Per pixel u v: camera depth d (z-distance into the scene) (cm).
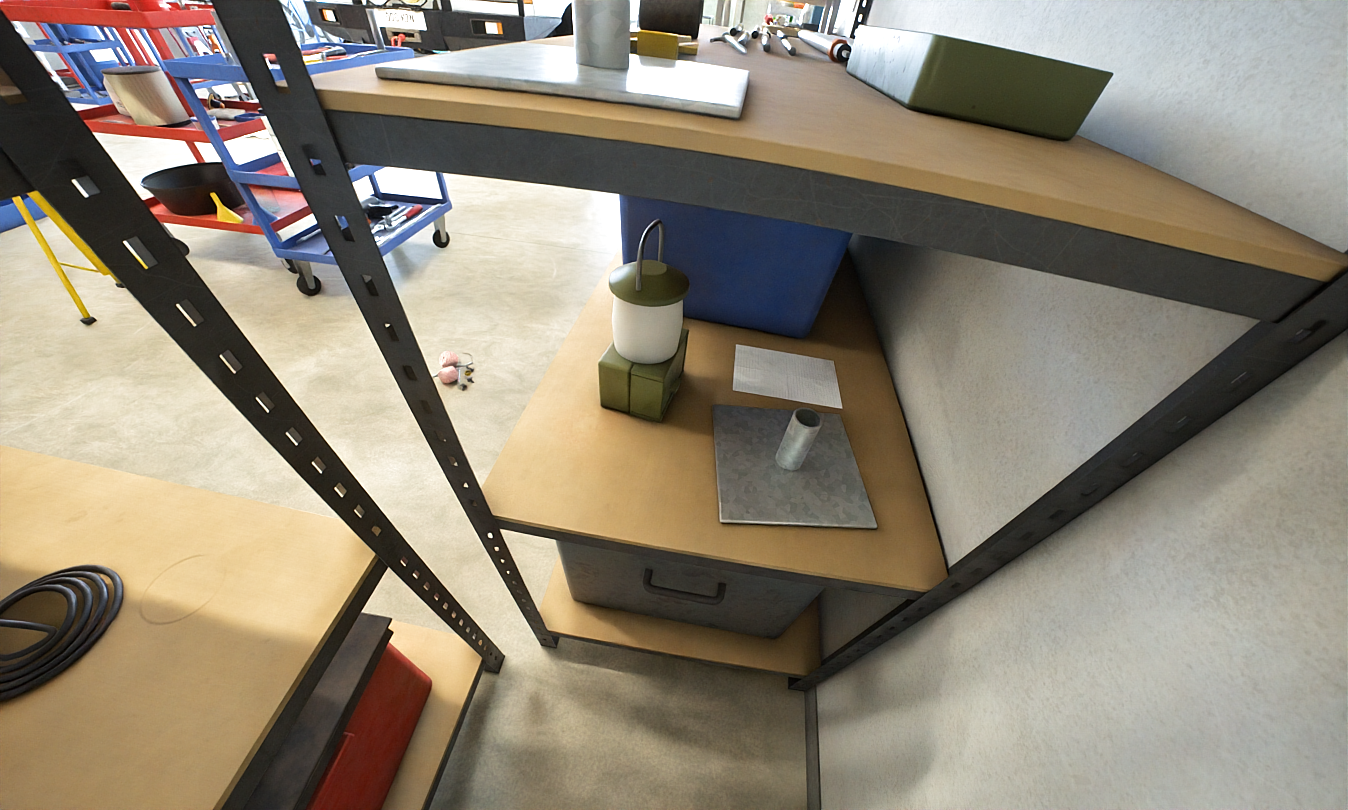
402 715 62.3
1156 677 25.8
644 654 90.4
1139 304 31.3
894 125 25.9
